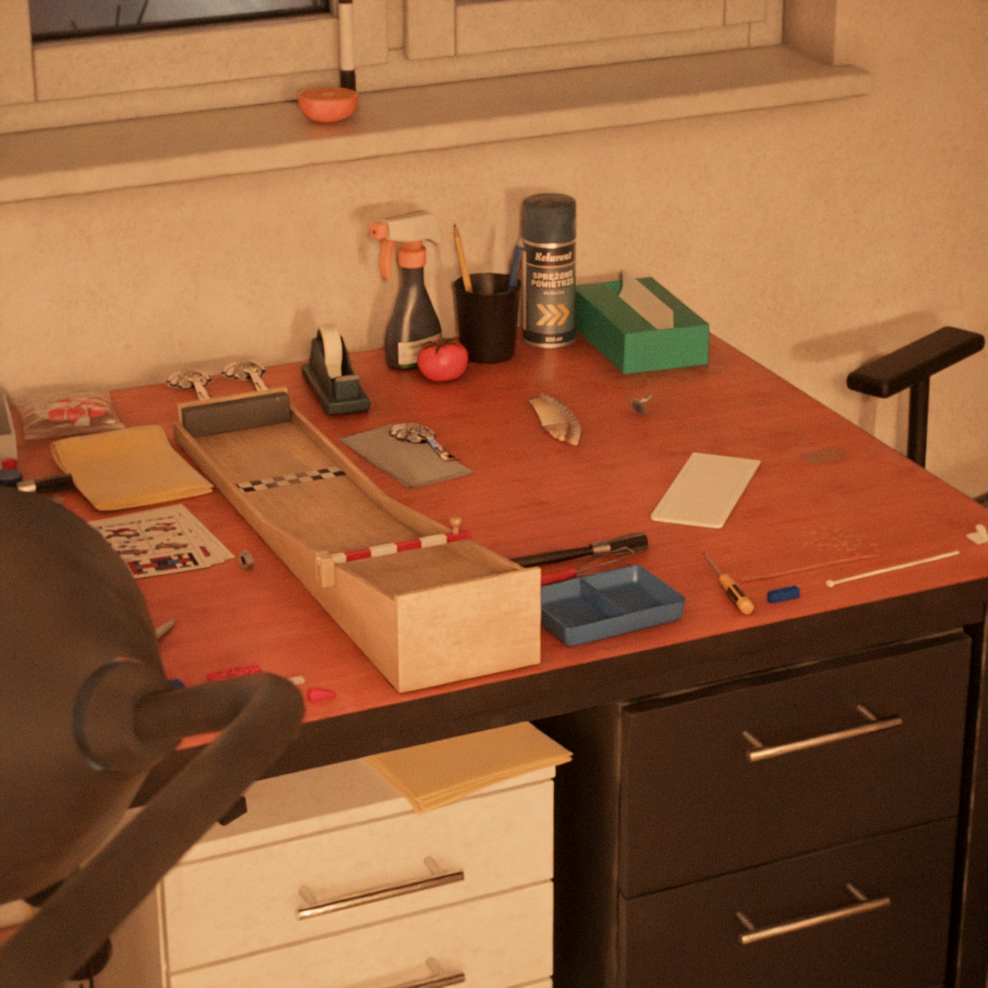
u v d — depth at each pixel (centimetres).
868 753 251.3
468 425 280.9
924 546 250.8
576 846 254.2
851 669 246.4
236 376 294.2
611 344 298.2
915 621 247.0
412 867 243.1
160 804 69.8
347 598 231.2
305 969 242.3
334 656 229.4
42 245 285.1
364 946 244.2
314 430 273.8
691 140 315.3
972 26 326.5
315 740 219.0
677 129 313.9
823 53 321.6
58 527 100.0
